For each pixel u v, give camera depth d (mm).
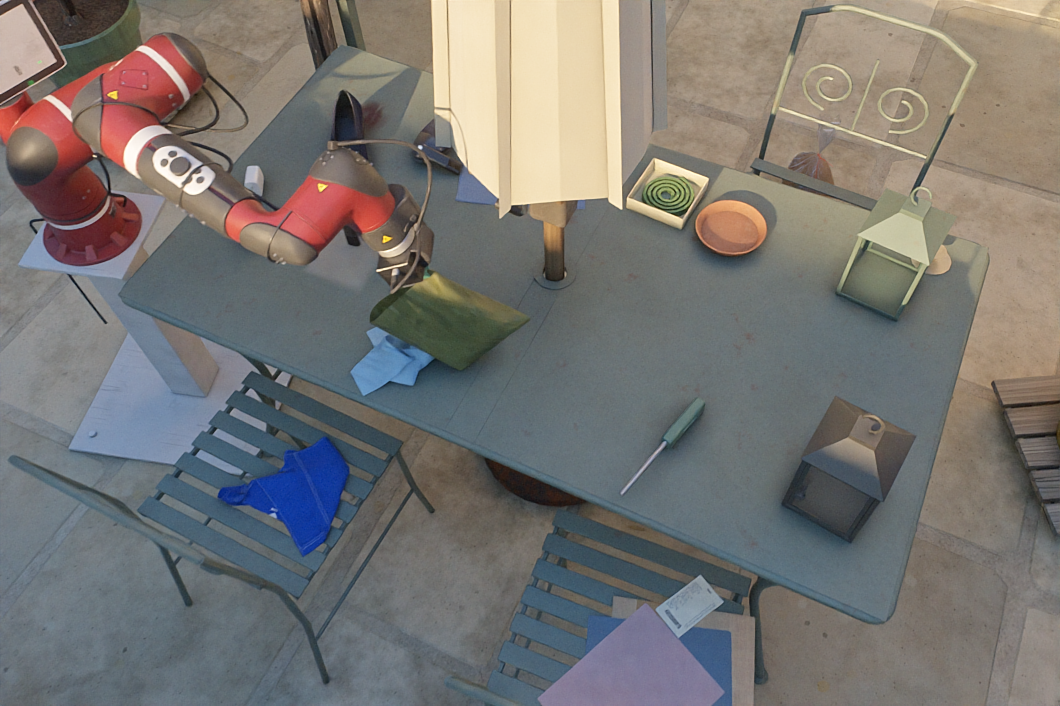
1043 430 2441
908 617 2260
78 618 2305
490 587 2319
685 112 3237
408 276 1468
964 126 3163
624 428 1727
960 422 2547
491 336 1710
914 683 2177
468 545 2380
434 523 2415
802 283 1903
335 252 1975
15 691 2215
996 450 2499
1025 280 2806
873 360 1798
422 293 1654
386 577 2339
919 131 3156
